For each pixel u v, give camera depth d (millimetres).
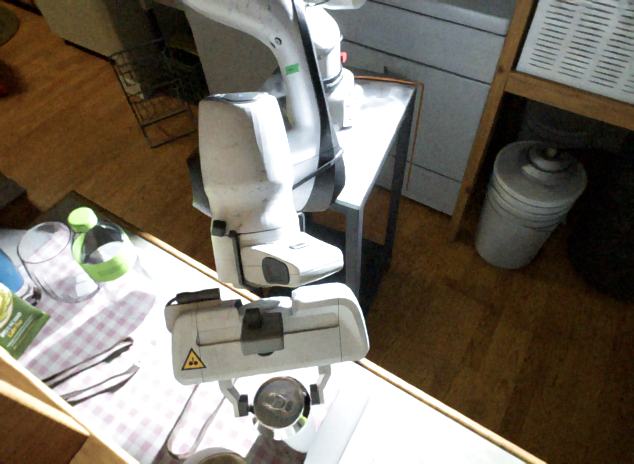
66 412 218
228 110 391
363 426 643
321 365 451
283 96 1129
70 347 637
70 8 2582
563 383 1556
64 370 600
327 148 502
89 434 210
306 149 497
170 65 2195
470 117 1548
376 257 1712
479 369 1594
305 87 490
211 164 400
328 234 1659
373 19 1484
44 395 223
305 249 402
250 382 599
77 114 2526
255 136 394
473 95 1482
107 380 596
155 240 856
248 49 1908
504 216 1609
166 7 2484
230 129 390
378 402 663
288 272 377
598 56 1122
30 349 636
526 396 1534
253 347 374
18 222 2065
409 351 1641
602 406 1507
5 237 761
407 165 1886
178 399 589
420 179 1903
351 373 604
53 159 2311
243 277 403
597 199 1622
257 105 398
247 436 559
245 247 399
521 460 611
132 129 2434
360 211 938
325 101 502
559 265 1841
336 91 976
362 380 598
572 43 1134
